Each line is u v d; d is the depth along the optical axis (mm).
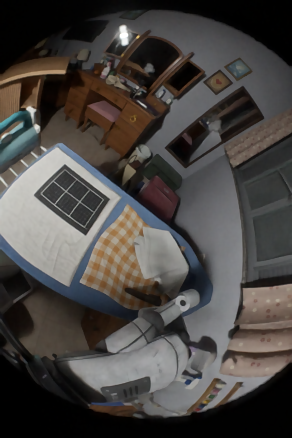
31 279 579
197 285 483
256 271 531
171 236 458
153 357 56
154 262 385
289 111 412
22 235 197
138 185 1286
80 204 309
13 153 197
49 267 219
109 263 312
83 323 655
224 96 814
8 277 354
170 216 1102
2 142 148
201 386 171
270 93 487
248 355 173
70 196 297
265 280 456
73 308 766
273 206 569
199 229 1016
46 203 253
